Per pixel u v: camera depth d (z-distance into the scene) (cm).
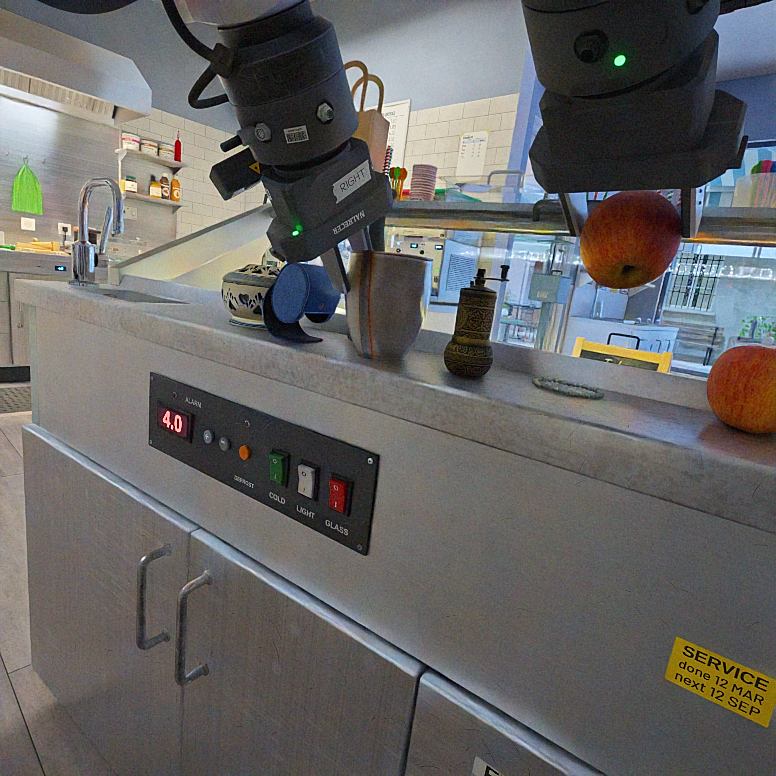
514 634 41.2
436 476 43.9
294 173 37.6
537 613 39.8
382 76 362.6
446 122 328.2
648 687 35.6
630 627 35.8
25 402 299.9
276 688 58.0
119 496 74.8
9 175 357.8
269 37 31.1
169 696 72.8
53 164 375.2
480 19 305.6
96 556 81.6
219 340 56.9
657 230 33.1
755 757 32.3
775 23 358.9
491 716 42.4
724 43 392.8
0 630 126.7
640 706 36.1
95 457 81.2
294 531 55.4
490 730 41.8
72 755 98.2
